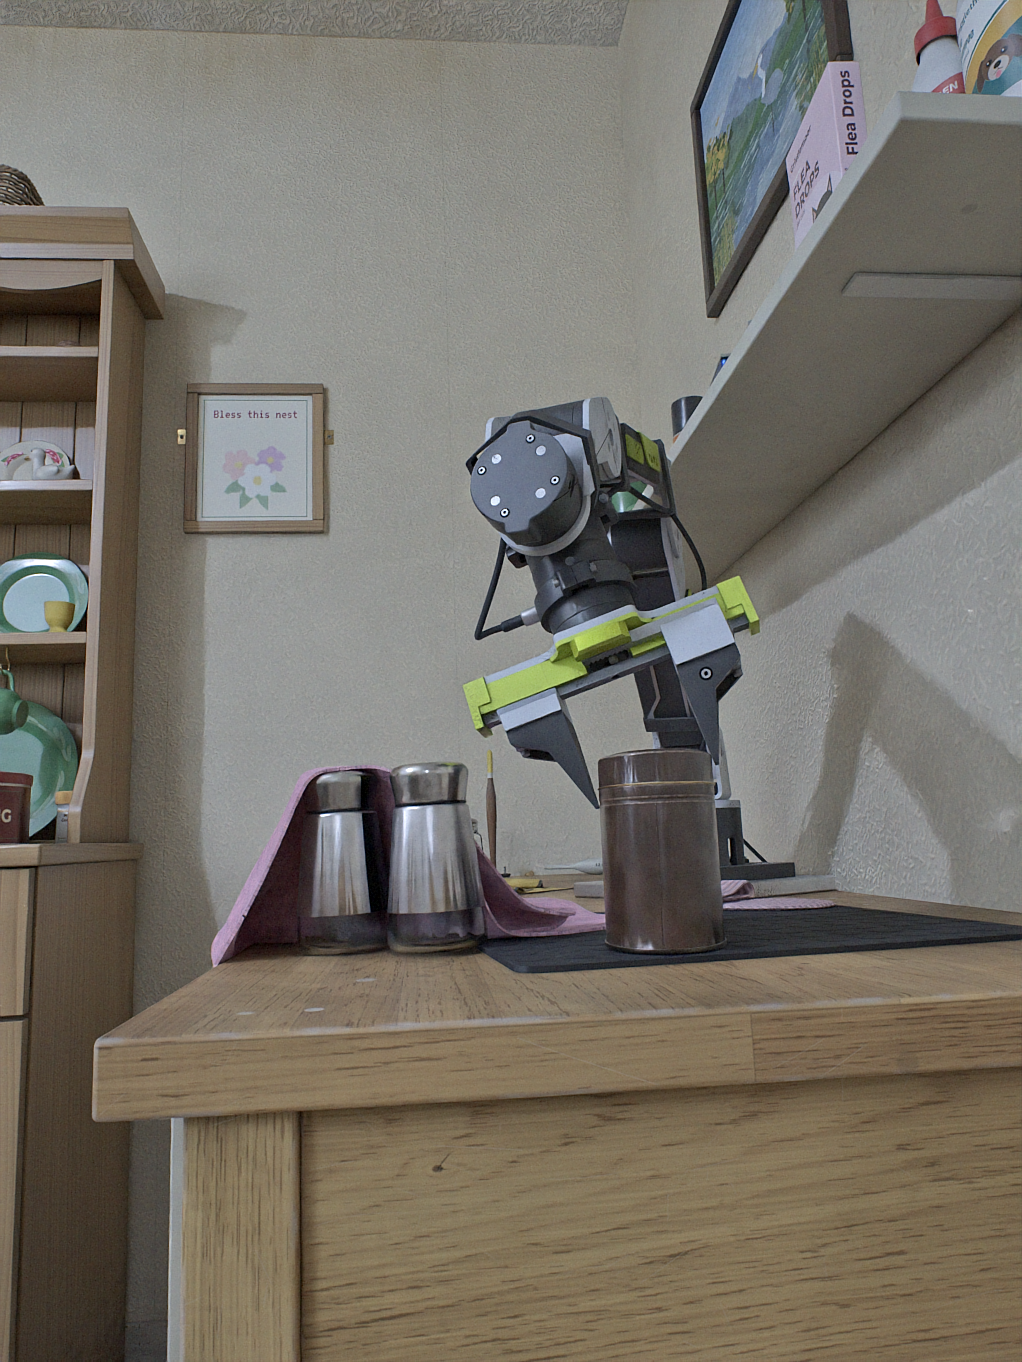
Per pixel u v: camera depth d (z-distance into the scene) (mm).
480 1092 352
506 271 1908
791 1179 382
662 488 821
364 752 1719
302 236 1883
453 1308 364
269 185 1896
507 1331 364
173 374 1811
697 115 1427
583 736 1758
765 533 1205
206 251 1860
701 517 1135
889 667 907
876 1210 383
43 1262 1198
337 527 1787
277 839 580
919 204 572
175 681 1712
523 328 1890
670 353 1657
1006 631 724
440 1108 376
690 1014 363
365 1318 360
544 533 565
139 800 1671
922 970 433
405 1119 374
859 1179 385
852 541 979
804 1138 386
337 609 1760
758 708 1262
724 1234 377
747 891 822
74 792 1431
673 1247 374
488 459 564
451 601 1781
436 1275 365
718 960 489
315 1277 361
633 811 512
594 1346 366
